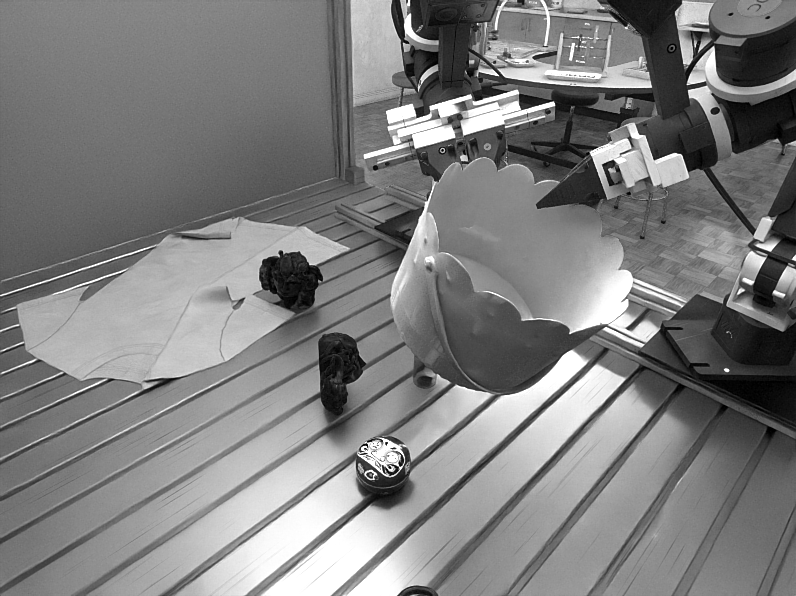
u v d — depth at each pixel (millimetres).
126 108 1033
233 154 1231
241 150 1242
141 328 880
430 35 565
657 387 786
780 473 660
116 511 599
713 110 442
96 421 711
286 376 791
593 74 3280
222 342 852
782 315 732
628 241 3093
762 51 377
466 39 529
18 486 626
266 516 597
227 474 643
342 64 1298
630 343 826
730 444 697
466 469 656
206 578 538
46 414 720
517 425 718
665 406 771
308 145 1370
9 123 913
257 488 628
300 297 925
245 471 647
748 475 671
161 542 578
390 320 920
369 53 5463
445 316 430
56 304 933
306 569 547
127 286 986
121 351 829
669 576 548
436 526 591
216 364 809
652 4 406
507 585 537
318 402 747
